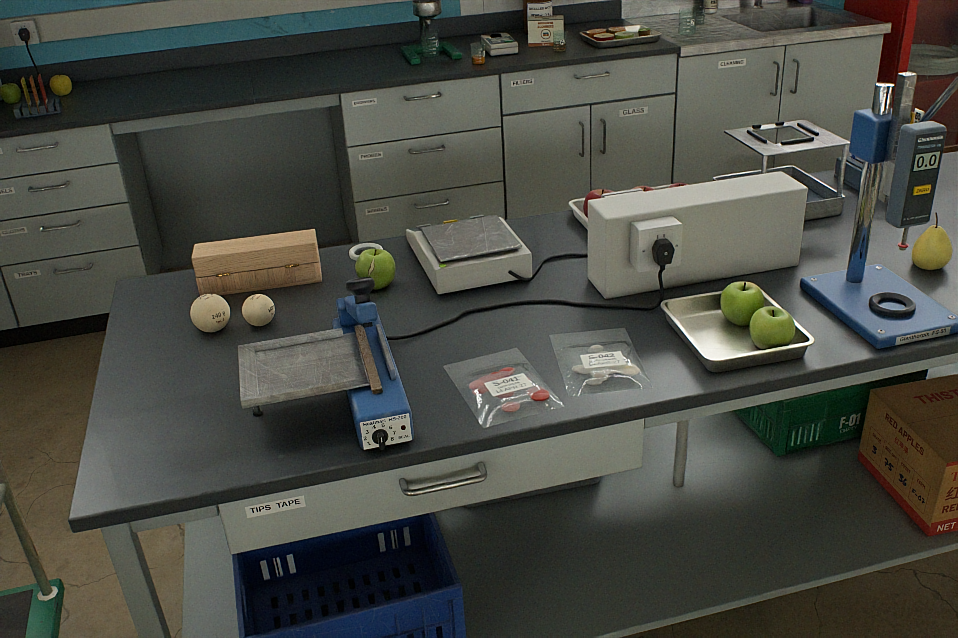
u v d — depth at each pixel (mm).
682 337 1610
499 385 1486
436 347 1646
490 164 3553
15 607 2042
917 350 1553
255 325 1738
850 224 2005
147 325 1780
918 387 2053
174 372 1621
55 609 2037
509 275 1833
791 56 3656
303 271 1882
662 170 3754
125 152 3379
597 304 1739
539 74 3431
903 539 1918
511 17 3882
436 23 3815
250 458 1391
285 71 3500
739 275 1819
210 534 2056
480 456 1459
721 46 3537
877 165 1606
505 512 2068
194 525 2085
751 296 1608
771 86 3698
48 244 3267
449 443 1397
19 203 3174
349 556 1920
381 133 3386
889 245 1904
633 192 1820
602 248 1728
